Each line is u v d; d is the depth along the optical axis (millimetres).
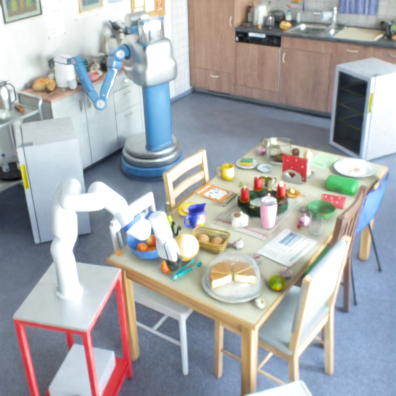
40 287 2700
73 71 5119
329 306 2888
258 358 3209
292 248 2907
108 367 2929
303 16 6561
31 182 4141
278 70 6399
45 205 4253
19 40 4964
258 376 3093
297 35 6066
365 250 3916
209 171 5324
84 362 2933
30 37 5054
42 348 3378
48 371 3213
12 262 4187
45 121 4440
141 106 5849
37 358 3308
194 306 2698
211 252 2930
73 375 2859
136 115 5817
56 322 2473
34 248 4336
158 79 4833
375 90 4994
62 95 4909
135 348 3212
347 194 3376
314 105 6286
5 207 4933
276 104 6707
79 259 4172
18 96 5103
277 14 6530
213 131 6174
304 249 2893
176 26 6767
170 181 3337
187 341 3361
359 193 3040
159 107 5030
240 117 6494
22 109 4664
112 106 5479
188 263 2823
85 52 5653
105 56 5479
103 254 4212
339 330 3370
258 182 3324
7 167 4832
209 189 3519
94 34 5695
